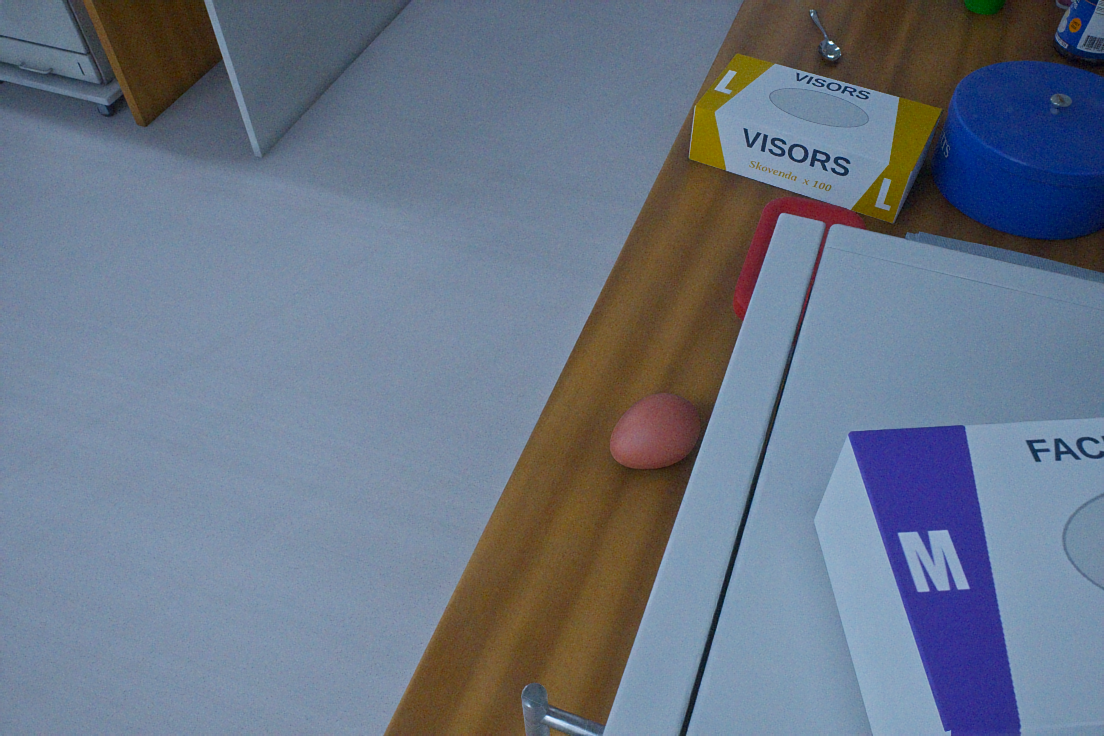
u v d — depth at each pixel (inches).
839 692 14.39
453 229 90.95
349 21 107.79
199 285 86.33
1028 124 35.90
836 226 21.51
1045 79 37.93
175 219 92.56
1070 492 13.49
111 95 101.37
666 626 15.23
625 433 28.57
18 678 61.96
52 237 91.06
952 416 17.86
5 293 86.02
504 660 25.76
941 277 20.35
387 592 65.66
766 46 46.30
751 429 17.82
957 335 19.22
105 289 86.17
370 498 70.80
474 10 118.55
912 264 20.64
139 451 74.01
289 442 74.37
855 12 48.32
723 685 14.49
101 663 62.56
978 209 37.02
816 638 14.97
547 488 29.43
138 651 63.07
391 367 79.39
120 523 69.68
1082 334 19.19
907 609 12.37
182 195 95.02
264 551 67.95
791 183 38.52
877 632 13.47
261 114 96.71
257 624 64.22
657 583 15.75
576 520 28.65
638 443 28.35
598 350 33.22
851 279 20.35
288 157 98.94
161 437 74.88
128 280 86.91
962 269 20.50
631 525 28.51
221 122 103.31
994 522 13.18
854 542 14.26
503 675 25.48
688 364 32.73
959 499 13.44
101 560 67.66
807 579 15.66
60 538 68.92
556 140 100.20
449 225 91.35
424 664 25.72
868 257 20.80
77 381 78.89
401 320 83.01
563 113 103.46
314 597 65.49
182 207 93.77
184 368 79.67
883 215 37.34
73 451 74.11
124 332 82.55
